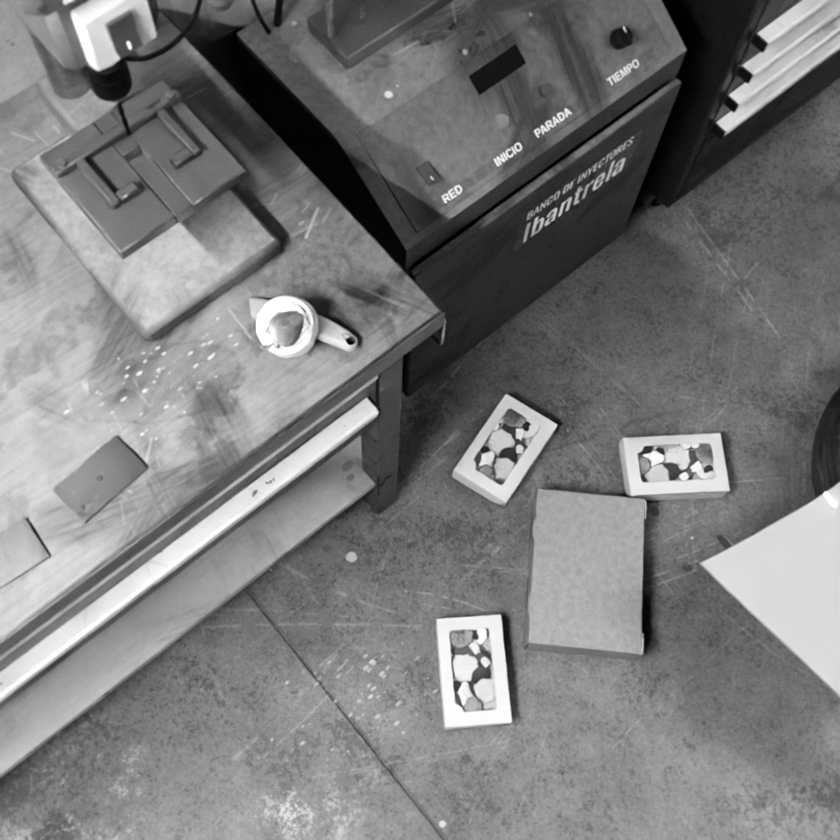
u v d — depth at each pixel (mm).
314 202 1545
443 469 2359
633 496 2306
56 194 1498
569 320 2494
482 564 2288
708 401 2433
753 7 1875
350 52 1724
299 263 1510
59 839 2077
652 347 2476
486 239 1909
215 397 1437
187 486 1392
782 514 2344
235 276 1470
